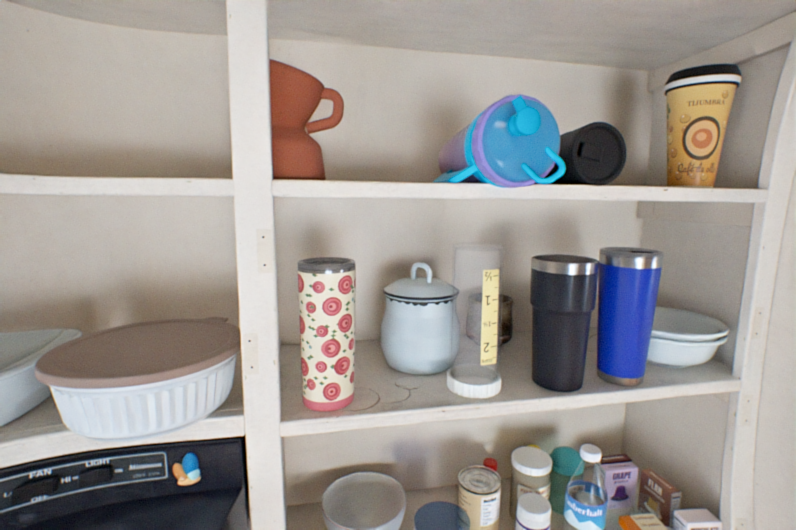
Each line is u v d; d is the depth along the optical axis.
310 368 0.549
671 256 0.843
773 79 0.657
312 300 0.532
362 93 0.761
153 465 0.497
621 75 0.856
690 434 0.805
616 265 0.617
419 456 0.891
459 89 0.795
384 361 0.723
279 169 0.508
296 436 0.831
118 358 0.474
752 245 0.646
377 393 0.608
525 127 0.458
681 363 0.680
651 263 0.602
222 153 0.729
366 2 0.575
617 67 0.847
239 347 0.530
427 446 0.891
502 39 0.707
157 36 0.684
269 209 0.486
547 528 0.715
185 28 0.669
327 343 0.540
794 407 0.639
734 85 0.620
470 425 0.905
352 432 0.853
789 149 0.617
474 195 0.535
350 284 0.547
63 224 0.697
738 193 0.615
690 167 0.644
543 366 0.624
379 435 0.866
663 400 0.869
